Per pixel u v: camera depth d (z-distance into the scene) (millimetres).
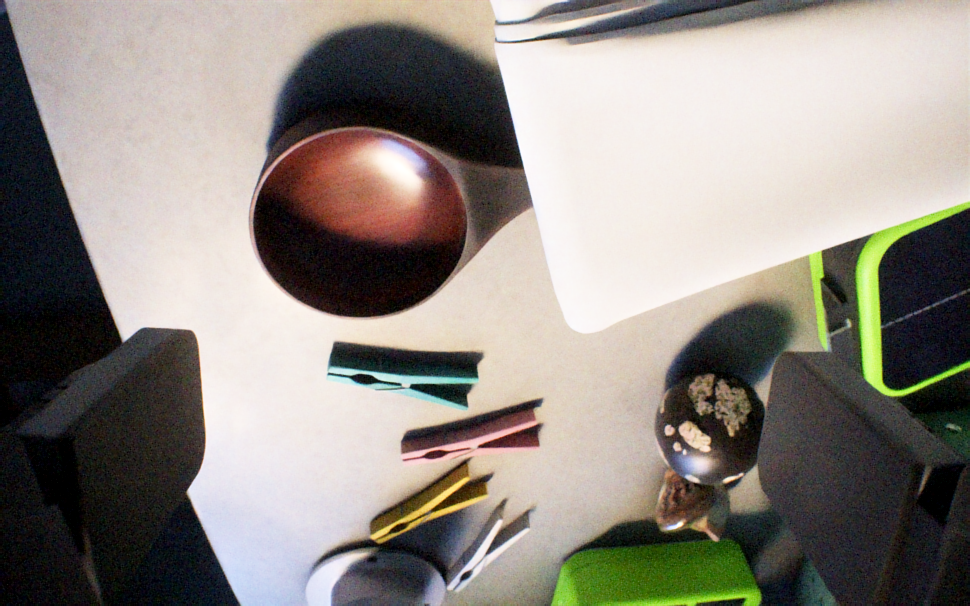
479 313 369
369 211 327
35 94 285
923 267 326
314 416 394
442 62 299
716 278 263
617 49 214
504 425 402
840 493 84
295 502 430
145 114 296
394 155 311
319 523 442
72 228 1292
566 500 454
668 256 256
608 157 236
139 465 85
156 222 323
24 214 1265
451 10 287
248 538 444
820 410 91
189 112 298
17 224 1273
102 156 303
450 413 403
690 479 379
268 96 298
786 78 227
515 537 451
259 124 304
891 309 338
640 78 221
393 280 335
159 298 345
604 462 438
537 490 445
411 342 374
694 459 366
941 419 436
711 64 220
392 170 316
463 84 305
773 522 494
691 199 249
